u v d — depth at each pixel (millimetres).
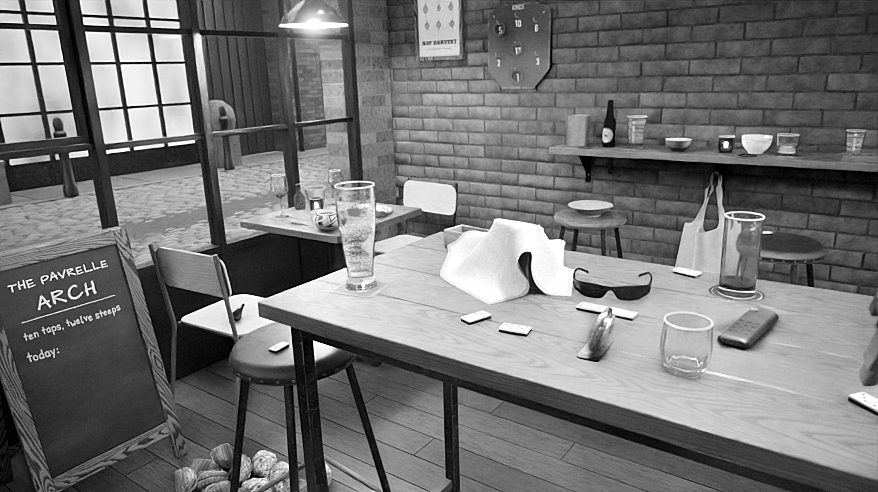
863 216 2645
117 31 2557
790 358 881
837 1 2526
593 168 3293
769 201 2841
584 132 3096
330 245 3026
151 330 2332
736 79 2801
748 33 2731
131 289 2283
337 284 1248
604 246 2685
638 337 963
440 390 2834
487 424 2552
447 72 3678
